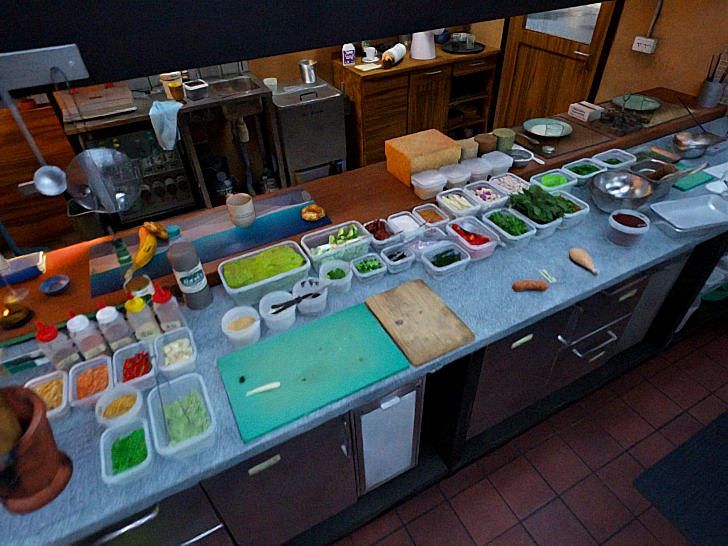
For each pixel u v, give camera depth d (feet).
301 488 4.389
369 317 4.240
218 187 11.057
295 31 3.371
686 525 5.456
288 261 4.523
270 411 3.487
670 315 6.873
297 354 3.920
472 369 4.471
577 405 6.796
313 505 4.729
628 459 6.124
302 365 3.825
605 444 6.301
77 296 4.401
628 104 7.800
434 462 5.914
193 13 3.003
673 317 6.839
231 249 4.908
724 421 6.496
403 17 3.705
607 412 6.687
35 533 2.891
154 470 3.190
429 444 6.112
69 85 2.775
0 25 2.594
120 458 3.189
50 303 4.335
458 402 4.893
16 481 2.731
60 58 2.767
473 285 4.600
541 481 5.933
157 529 3.630
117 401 3.493
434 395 5.438
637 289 5.570
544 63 10.936
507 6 4.111
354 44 11.606
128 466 3.118
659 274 5.764
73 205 9.641
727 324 7.947
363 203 5.581
